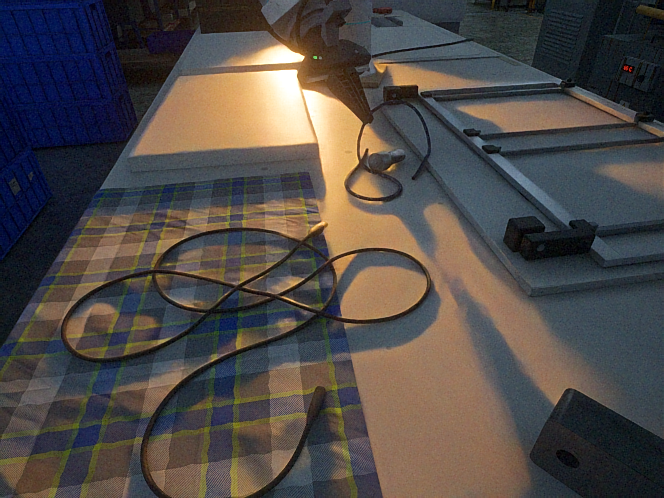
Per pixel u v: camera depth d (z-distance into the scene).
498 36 5.692
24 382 0.345
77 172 2.470
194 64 1.155
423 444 0.299
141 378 0.347
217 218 0.548
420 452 0.294
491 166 0.634
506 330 0.384
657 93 2.177
